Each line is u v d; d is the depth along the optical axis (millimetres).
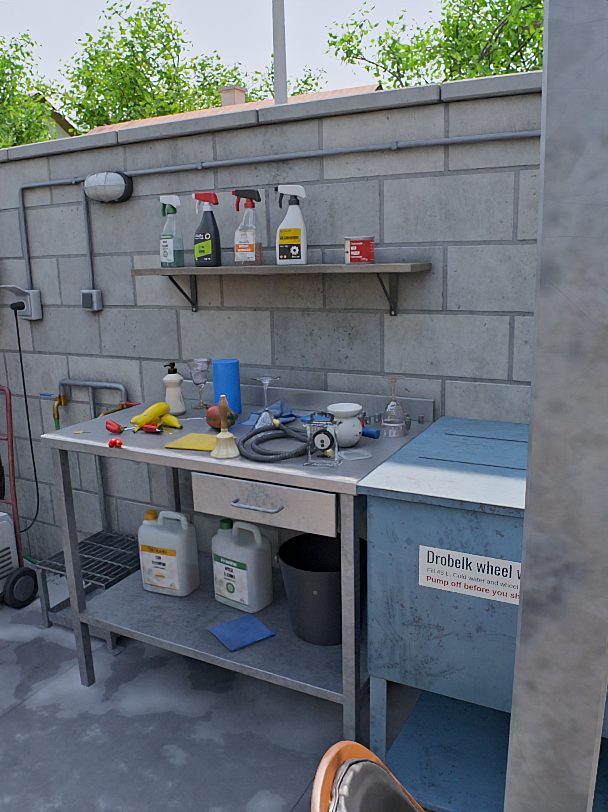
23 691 2182
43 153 2569
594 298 190
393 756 1664
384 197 2007
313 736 1954
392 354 2101
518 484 1367
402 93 1888
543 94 186
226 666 1883
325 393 2192
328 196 2087
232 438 1756
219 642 1963
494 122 1814
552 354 199
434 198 1938
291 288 2217
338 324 2167
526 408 1941
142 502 2751
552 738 225
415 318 2042
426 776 1593
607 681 229
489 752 1663
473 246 1914
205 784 1778
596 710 216
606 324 190
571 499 205
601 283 189
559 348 198
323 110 2007
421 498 1333
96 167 2492
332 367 2210
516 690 228
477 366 1984
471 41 12872
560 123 185
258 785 1771
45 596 2540
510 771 235
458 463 1513
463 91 1810
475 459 1528
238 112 2141
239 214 2249
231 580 2129
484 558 1310
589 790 223
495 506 1265
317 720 2023
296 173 2121
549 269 194
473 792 1537
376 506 1398
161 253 2282
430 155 1916
